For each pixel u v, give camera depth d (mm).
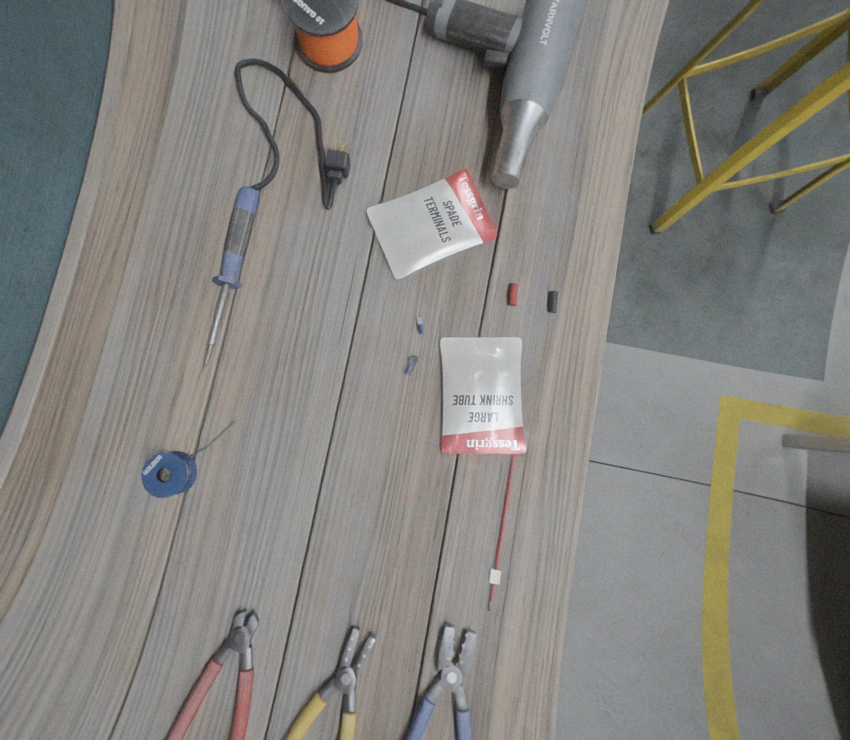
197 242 604
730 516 1381
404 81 633
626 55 636
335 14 576
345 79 632
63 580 553
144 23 569
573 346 589
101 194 534
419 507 564
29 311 496
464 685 540
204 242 604
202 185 613
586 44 638
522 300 596
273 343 588
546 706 538
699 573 1362
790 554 1371
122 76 544
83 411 572
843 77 1001
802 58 1432
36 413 504
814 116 1527
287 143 620
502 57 595
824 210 1493
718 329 1449
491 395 568
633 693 1324
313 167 616
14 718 540
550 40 561
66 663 544
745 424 1414
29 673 543
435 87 631
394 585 553
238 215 580
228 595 551
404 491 566
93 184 528
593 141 622
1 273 463
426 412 578
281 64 634
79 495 565
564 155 620
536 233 607
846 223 1488
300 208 610
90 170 529
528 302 595
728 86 1543
